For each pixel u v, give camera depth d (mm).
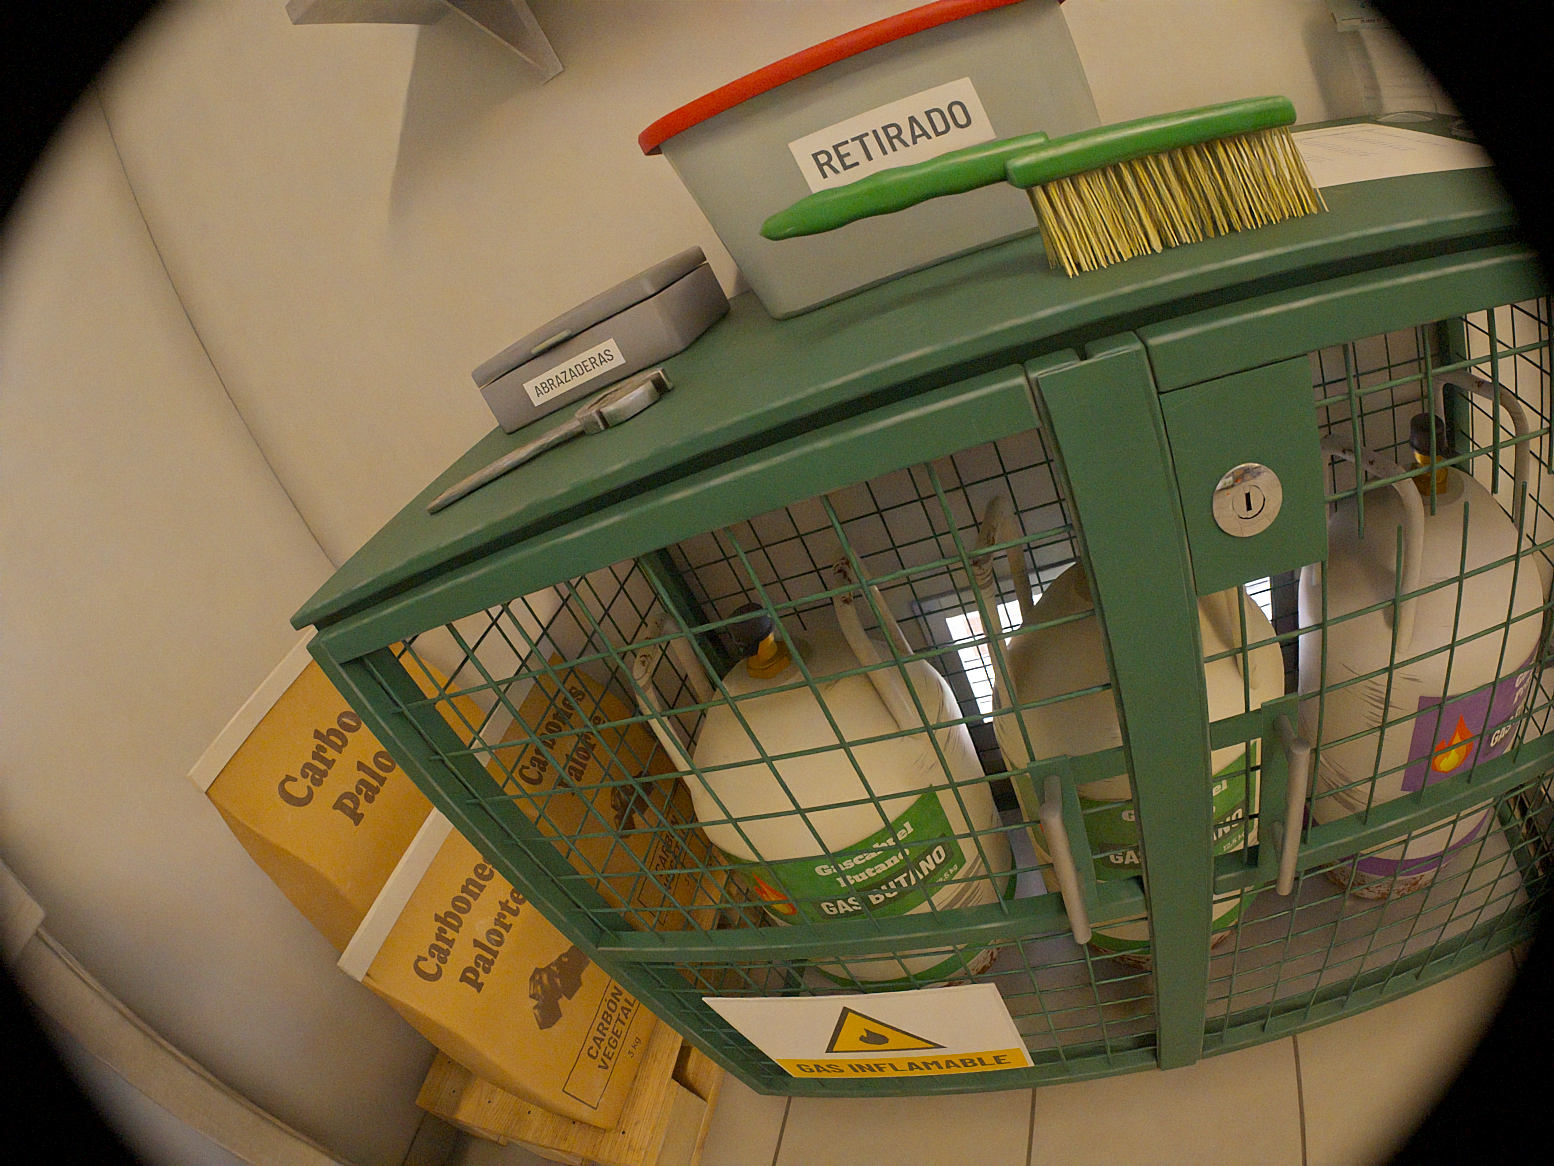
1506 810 567
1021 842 1013
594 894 675
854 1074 713
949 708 733
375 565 471
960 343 293
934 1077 715
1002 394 288
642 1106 795
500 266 795
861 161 405
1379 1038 513
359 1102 839
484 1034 665
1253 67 486
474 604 416
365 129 707
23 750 561
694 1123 833
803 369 353
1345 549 538
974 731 1040
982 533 618
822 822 661
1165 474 288
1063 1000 776
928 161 301
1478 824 501
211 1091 283
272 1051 752
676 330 566
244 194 774
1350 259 230
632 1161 724
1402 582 439
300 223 793
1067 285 294
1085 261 317
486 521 400
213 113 697
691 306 598
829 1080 792
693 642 406
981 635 919
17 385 603
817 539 923
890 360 306
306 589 1074
